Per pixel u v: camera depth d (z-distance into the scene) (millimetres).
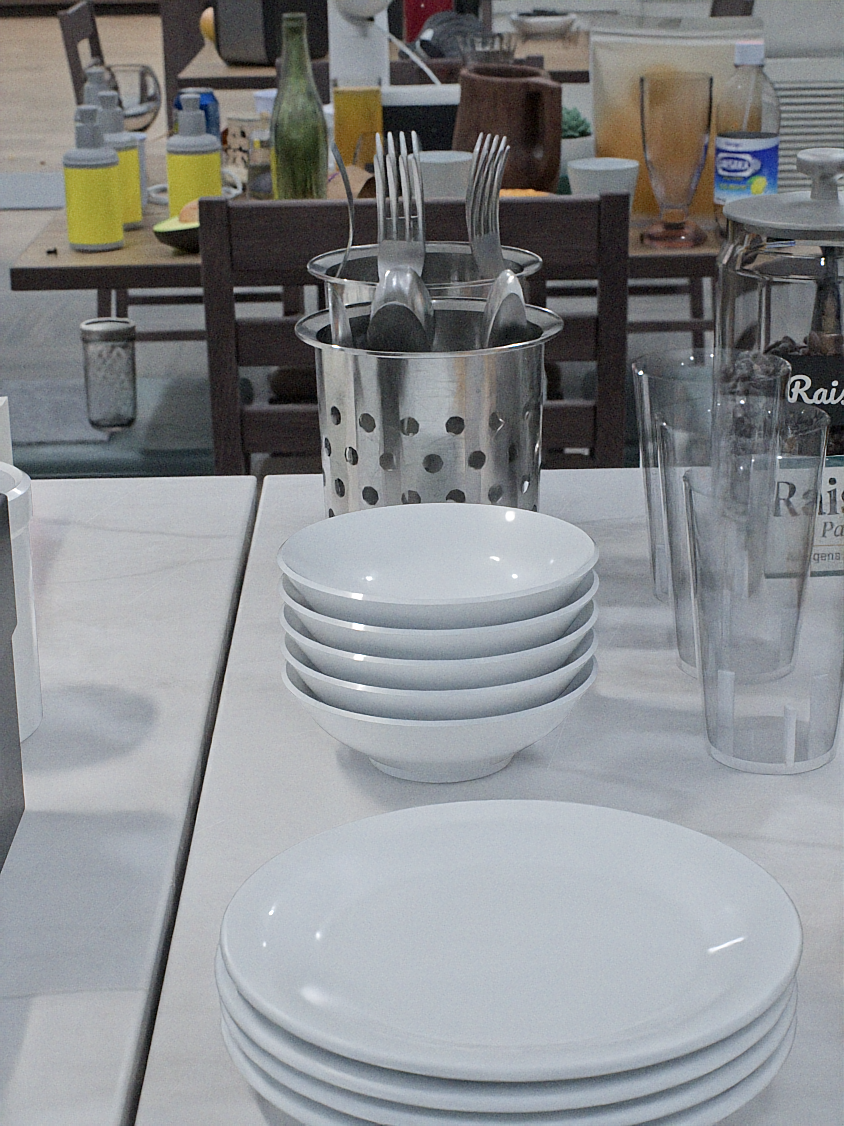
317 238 2197
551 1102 560
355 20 3013
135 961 703
